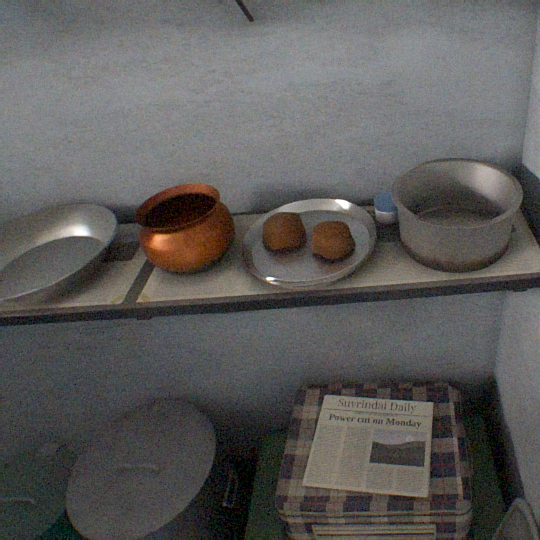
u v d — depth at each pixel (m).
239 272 0.930
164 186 1.060
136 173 1.036
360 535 1.174
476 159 1.081
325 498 1.139
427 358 1.485
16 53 0.866
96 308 0.857
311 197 1.107
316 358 1.446
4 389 1.441
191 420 1.289
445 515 1.116
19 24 0.837
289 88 0.953
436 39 0.917
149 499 1.105
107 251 1.003
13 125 0.947
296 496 1.144
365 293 0.874
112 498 1.107
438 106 0.999
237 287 0.894
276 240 0.944
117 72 0.904
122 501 1.101
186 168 1.039
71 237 1.049
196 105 0.957
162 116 0.965
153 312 0.865
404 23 0.895
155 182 1.053
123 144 0.993
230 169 1.049
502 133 1.047
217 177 1.058
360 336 1.401
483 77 0.969
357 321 1.363
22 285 0.914
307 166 1.059
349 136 1.025
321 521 1.138
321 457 1.220
